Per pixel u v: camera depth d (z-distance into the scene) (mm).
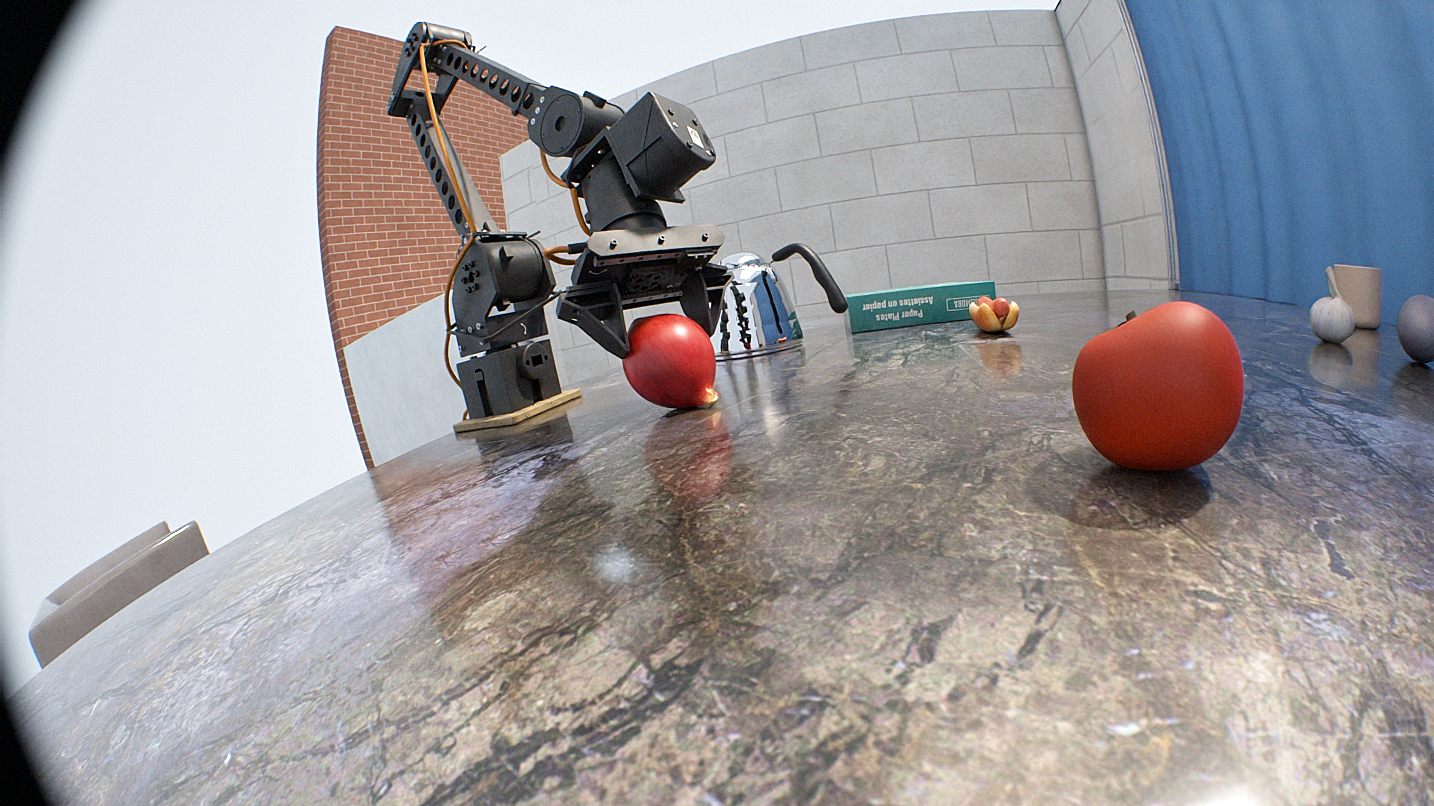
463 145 3404
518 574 138
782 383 386
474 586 131
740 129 1727
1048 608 89
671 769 66
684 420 314
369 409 2520
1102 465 148
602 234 288
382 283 2764
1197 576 82
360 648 95
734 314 585
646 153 301
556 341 2260
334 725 64
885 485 167
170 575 404
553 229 2068
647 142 295
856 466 189
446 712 76
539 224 2078
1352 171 297
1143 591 84
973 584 104
